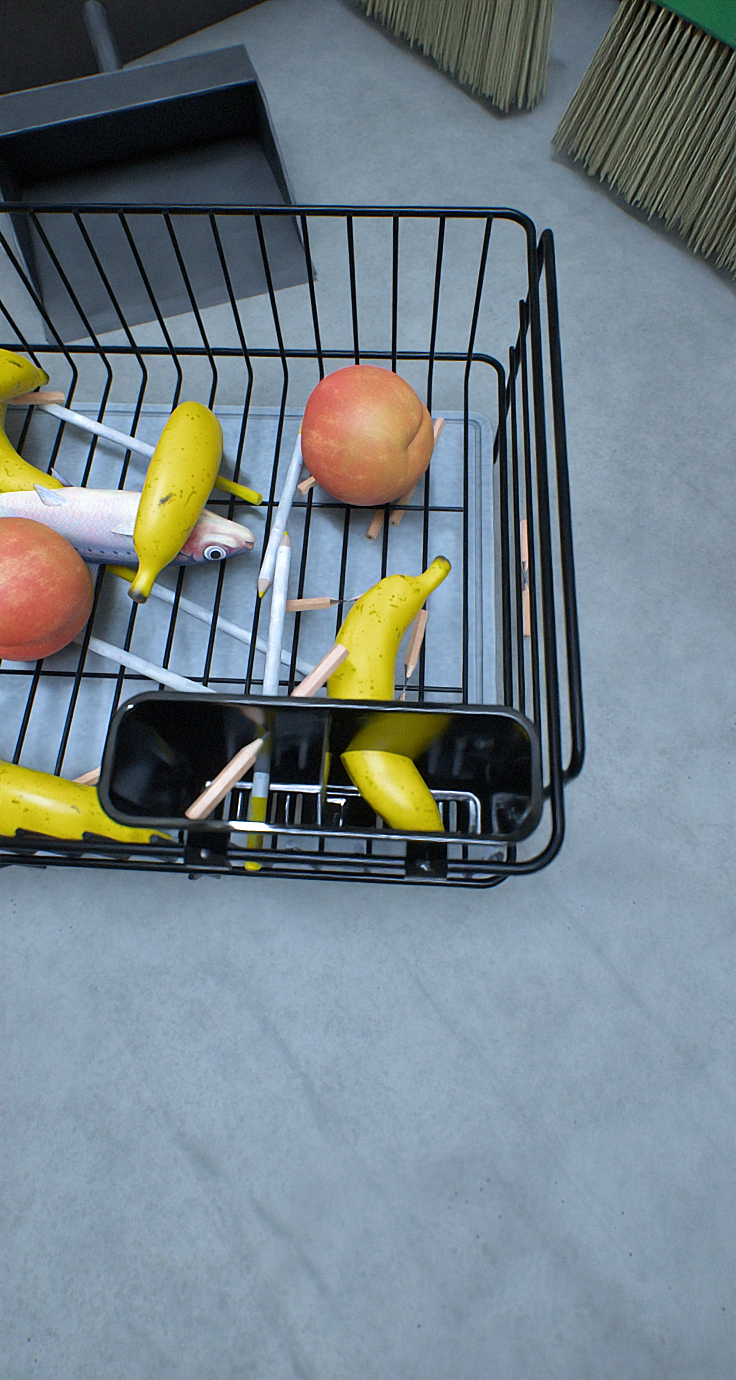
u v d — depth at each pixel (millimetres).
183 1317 352
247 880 430
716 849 430
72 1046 399
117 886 431
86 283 624
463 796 351
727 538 511
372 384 379
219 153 683
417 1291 354
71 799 334
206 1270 359
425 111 705
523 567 501
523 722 252
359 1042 396
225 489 447
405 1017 400
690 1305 349
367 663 321
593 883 424
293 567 464
